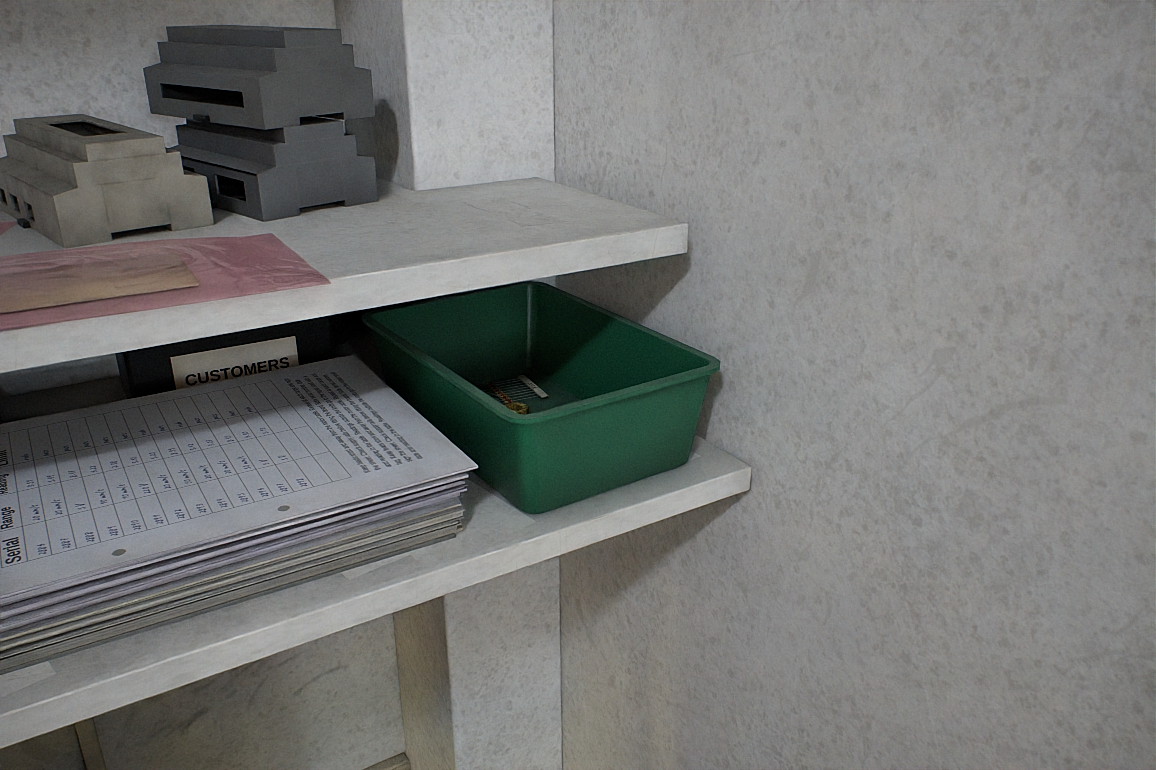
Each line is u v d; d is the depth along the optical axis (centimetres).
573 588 91.9
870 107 49.8
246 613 48.8
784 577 64.2
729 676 72.3
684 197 64.6
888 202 50.2
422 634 94.7
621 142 69.5
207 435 58.0
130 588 45.9
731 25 57.3
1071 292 42.6
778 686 67.3
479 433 59.1
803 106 53.8
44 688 43.6
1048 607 47.1
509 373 78.1
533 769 100.8
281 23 76.9
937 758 55.7
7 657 44.2
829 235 54.2
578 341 73.5
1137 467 41.8
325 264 52.4
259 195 61.4
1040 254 43.5
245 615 48.7
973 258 46.5
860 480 56.2
